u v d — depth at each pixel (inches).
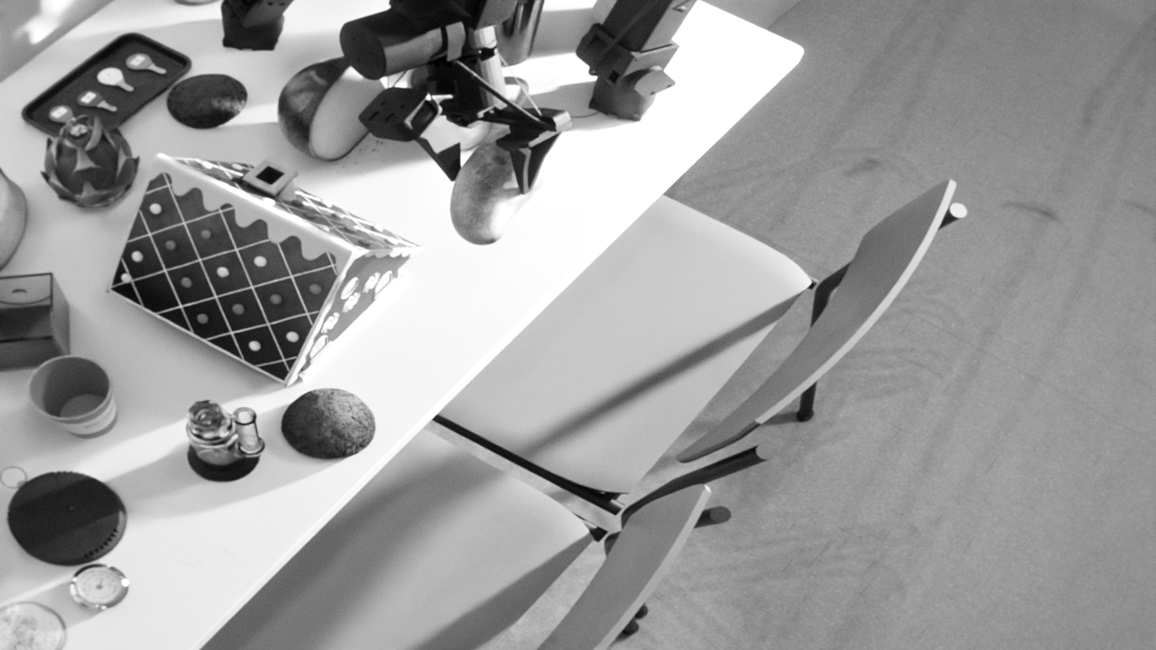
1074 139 96.11
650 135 57.19
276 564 47.17
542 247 54.14
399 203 54.49
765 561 78.88
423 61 43.37
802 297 87.43
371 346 51.45
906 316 87.52
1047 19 101.78
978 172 93.64
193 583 46.46
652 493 58.96
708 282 67.65
